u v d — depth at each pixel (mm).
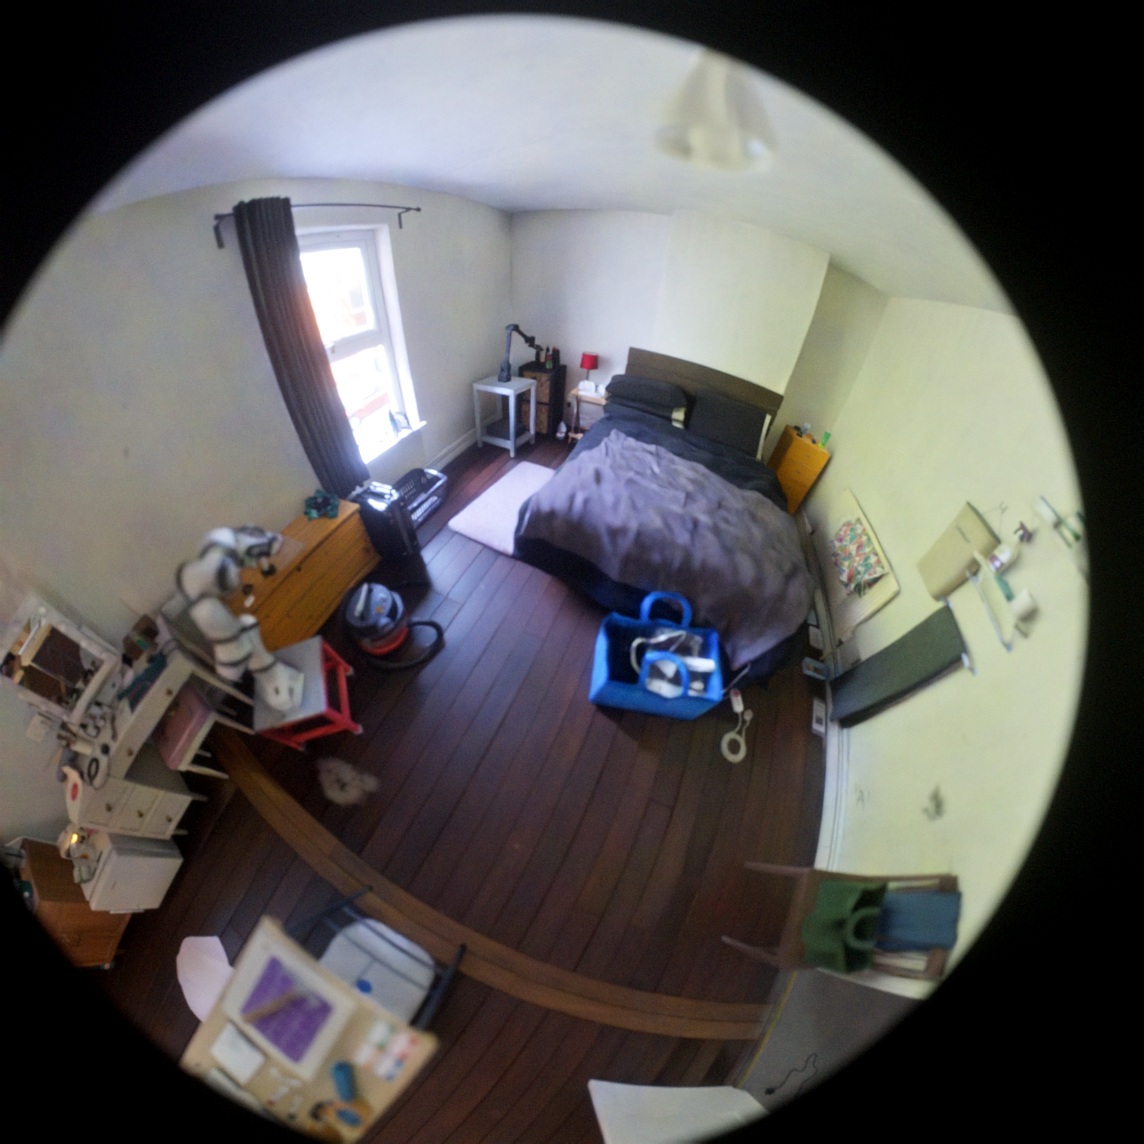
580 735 1473
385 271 1427
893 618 1059
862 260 640
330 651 1394
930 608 790
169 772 976
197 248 466
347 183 755
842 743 1155
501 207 1680
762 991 523
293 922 822
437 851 1135
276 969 337
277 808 1171
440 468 2922
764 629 1356
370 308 1590
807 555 2208
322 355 1288
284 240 702
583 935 888
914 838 441
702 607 1496
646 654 1630
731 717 1469
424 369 2163
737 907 858
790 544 1373
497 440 3002
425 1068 418
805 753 1274
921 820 454
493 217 1738
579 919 937
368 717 1520
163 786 847
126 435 643
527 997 704
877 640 1154
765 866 854
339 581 1813
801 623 1218
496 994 714
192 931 607
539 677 1670
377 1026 295
